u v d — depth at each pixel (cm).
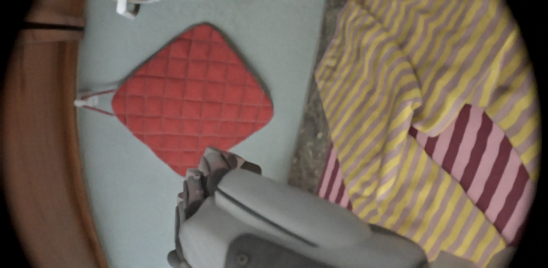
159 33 31.6
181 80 32.9
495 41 11.3
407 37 22.6
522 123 10.7
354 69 31.6
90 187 35.4
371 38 26.0
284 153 47.0
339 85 34.9
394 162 21.6
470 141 16.1
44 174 21.4
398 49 22.9
